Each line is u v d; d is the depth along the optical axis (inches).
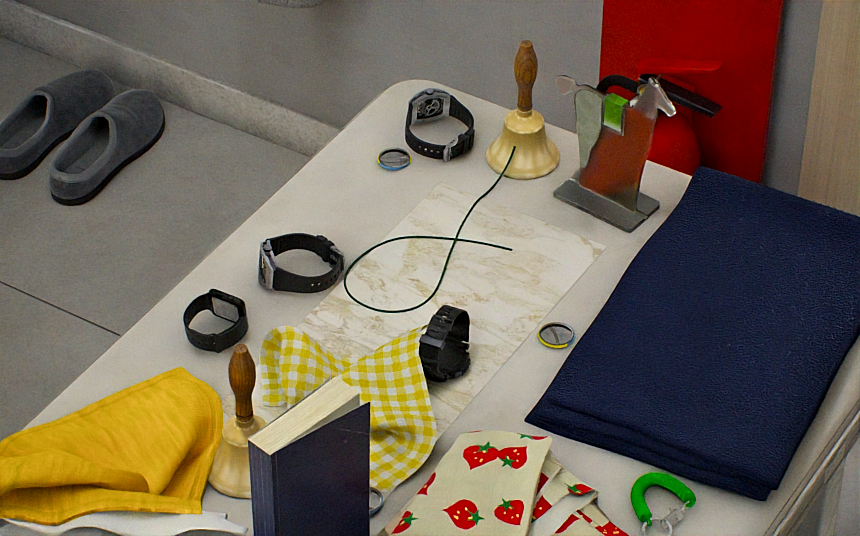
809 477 89.07
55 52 149.95
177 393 89.21
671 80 121.46
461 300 95.34
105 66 147.98
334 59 136.53
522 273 96.59
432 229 98.77
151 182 140.66
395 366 90.69
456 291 95.76
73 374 127.98
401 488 87.39
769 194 98.59
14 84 148.25
